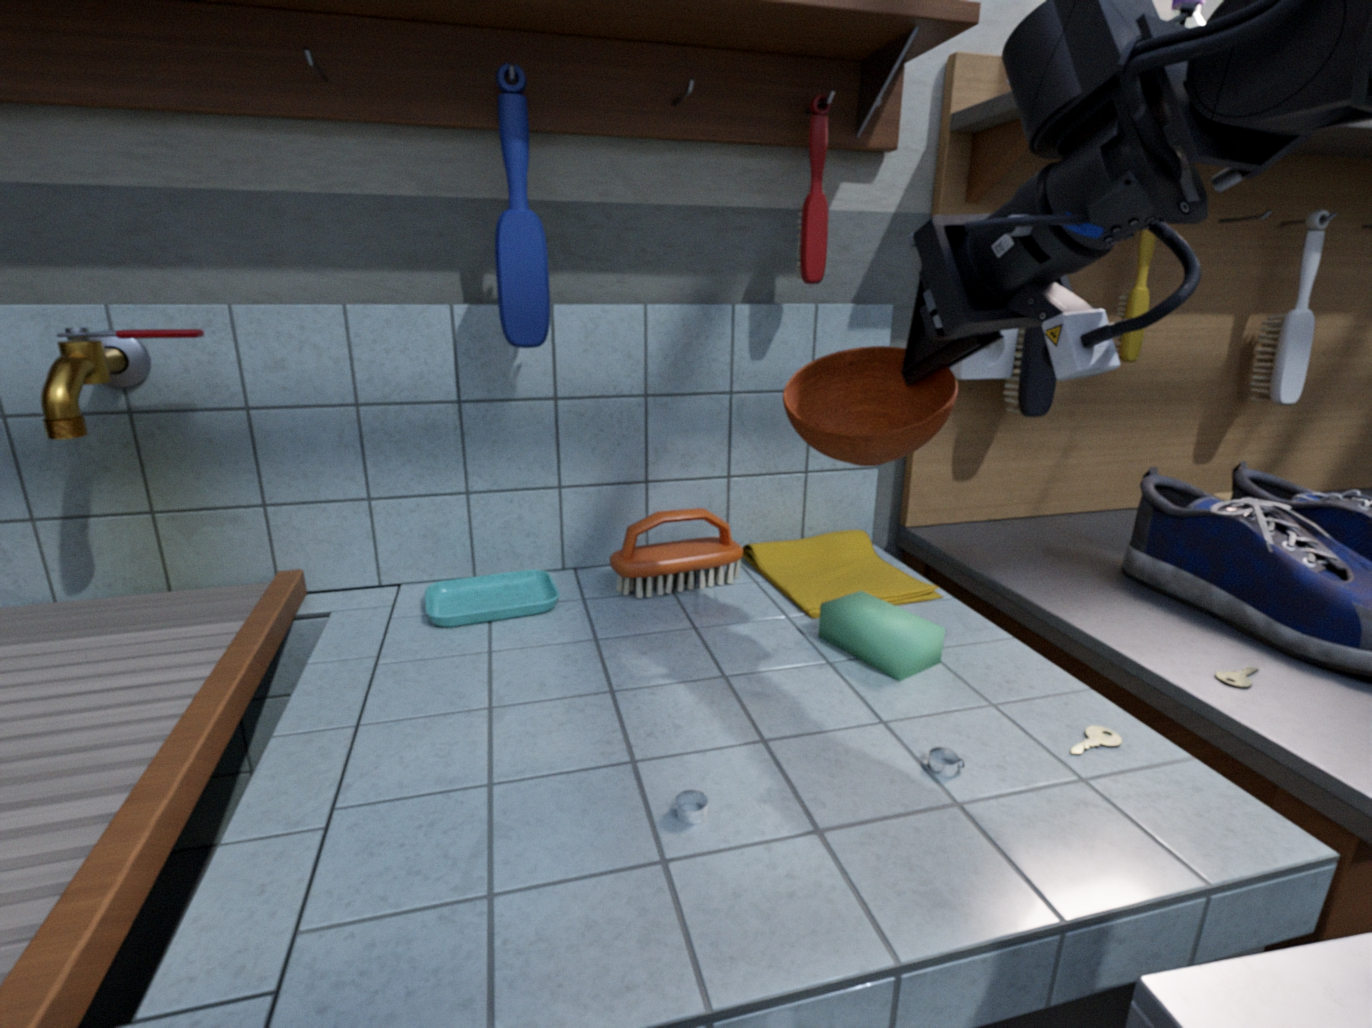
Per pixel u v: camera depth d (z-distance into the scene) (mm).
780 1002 330
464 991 327
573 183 711
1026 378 817
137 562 702
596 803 447
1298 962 355
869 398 550
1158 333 917
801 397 538
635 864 401
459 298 716
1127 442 956
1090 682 657
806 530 882
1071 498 959
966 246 435
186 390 670
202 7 583
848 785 465
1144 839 420
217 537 714
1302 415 1021
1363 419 1054
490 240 707
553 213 715
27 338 628
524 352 737
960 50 769
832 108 732
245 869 395
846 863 402
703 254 763
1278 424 1015
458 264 706
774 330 797
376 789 459
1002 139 735
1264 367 937
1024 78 382
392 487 743
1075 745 507
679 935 356
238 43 596
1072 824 432
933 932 359
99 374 595
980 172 771
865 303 826
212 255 653
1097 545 847
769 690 574
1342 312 984
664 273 759
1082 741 511
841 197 783
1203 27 302
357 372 703
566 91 667
